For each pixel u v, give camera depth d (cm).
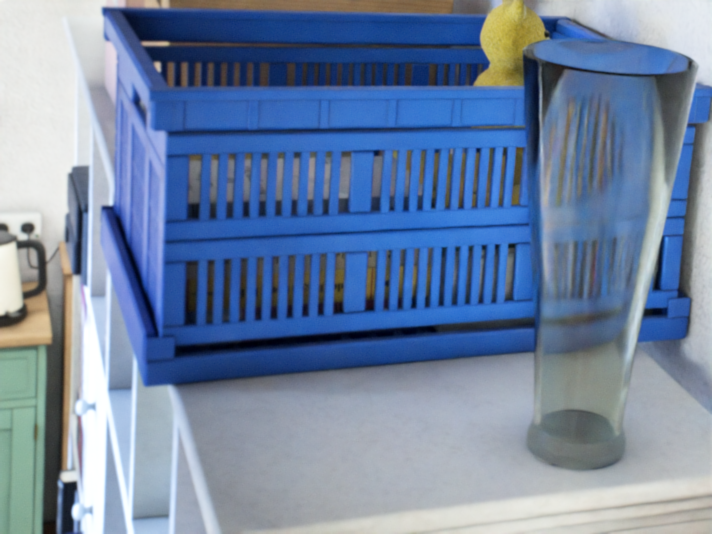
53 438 431.5
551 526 104.2
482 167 122.1
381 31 150.5
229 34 144.3
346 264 119.4
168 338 114.2
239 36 144.7
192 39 142.9
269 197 115.3
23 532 392.9
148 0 163.0
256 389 115.8
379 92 116.1
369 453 106.9
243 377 117.5
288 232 116.6
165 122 110.1
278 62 146.9
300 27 146.9
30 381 383.9
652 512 107.3
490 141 121.7
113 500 203.5
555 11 165.2
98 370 214.6
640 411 117.9
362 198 118.4
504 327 127.0
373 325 121.4
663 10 138.8
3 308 383.5
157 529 166.0
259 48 145.8
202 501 99.2
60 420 425.7
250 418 110.8
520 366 124.6
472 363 124.3
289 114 113.8
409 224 120.7
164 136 112.2
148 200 121.4
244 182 123.6
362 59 150.3
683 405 119.8
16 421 385.1
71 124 412.1
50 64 406.2
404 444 108.7
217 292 115.5
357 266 119.6
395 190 119.8
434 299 123.2
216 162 128.7
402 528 98.8
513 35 135.4
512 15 135.4
